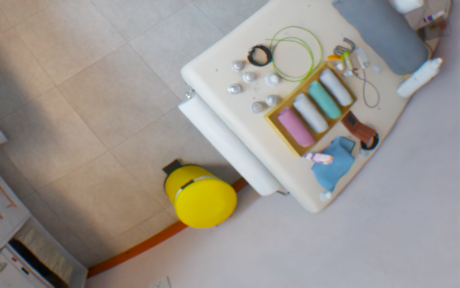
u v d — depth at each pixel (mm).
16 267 662
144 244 1021
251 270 519
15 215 957
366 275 263
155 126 1324
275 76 732
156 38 1519
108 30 1539
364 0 723
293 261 460
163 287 620
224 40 821
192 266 692
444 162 371
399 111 687
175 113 1351
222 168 1222
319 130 653
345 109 697
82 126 1324
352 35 814
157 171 1226
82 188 1188
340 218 508
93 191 1182
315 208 583
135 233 1080
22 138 1290
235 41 812
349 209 516
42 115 1344
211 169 1223
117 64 1460
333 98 724
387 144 644
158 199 1162
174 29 1541
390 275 222
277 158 661
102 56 1478
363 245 353
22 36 1522
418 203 338
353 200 539
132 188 1189
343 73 745
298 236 555
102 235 1075
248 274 507
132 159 1254
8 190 1097
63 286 783
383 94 719
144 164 1243
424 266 185
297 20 839
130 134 1308
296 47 801
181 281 625
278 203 803
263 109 724
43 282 674
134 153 1267
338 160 619
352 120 688
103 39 1517
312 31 822
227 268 588
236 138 827
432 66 571
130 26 1548
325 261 386
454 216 226
